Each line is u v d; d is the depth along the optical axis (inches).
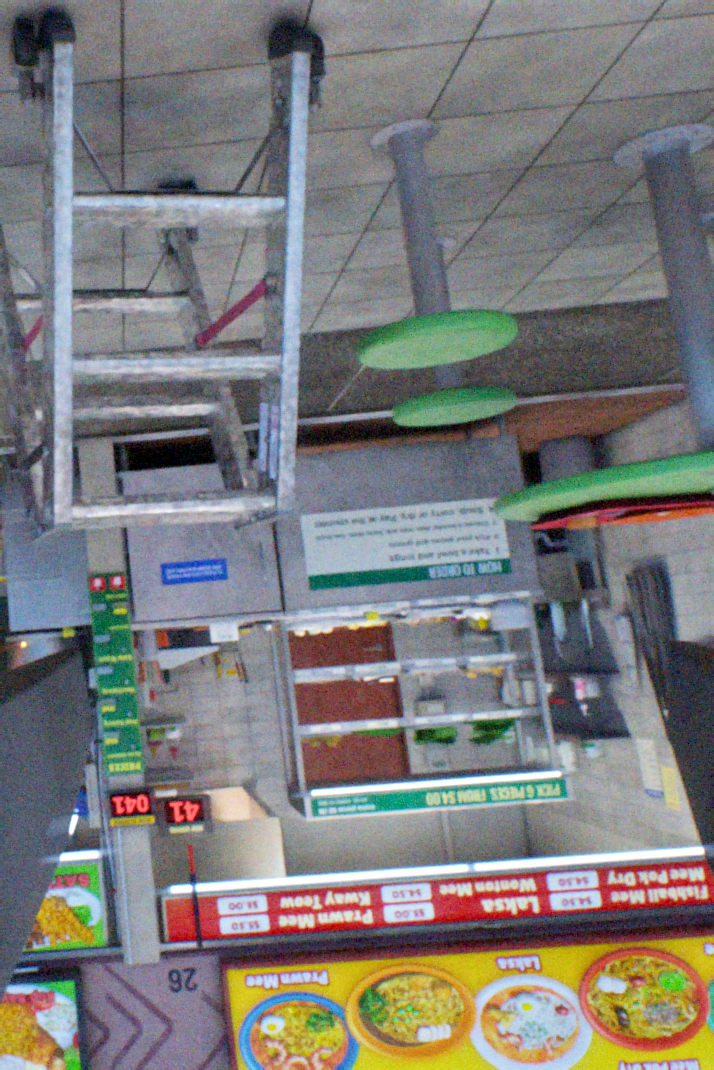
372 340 86.94
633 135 96.08
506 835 324.16
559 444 249.01
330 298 134.31
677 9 76.66
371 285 130.70
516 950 182.68
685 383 95.17
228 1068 187.41
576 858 192.96
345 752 335.07
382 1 72.69
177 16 72.42
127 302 91.46
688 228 95.31
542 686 206.33
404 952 183.38
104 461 203.61
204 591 207.13
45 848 4.30
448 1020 180.45
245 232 110.81
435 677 332.84
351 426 215.21
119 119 85.53
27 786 4.16
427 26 76.13
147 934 189.57
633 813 253.42
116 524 80.97
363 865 325.42
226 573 207.39
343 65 80.34
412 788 200.43
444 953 182.87
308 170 97.59
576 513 96.84
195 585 207.43
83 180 95.76
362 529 207.06
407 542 206.12
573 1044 178.09
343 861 325.97
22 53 70.38
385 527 206.84
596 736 257.97
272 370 77.49
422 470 208.15
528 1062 177.83
